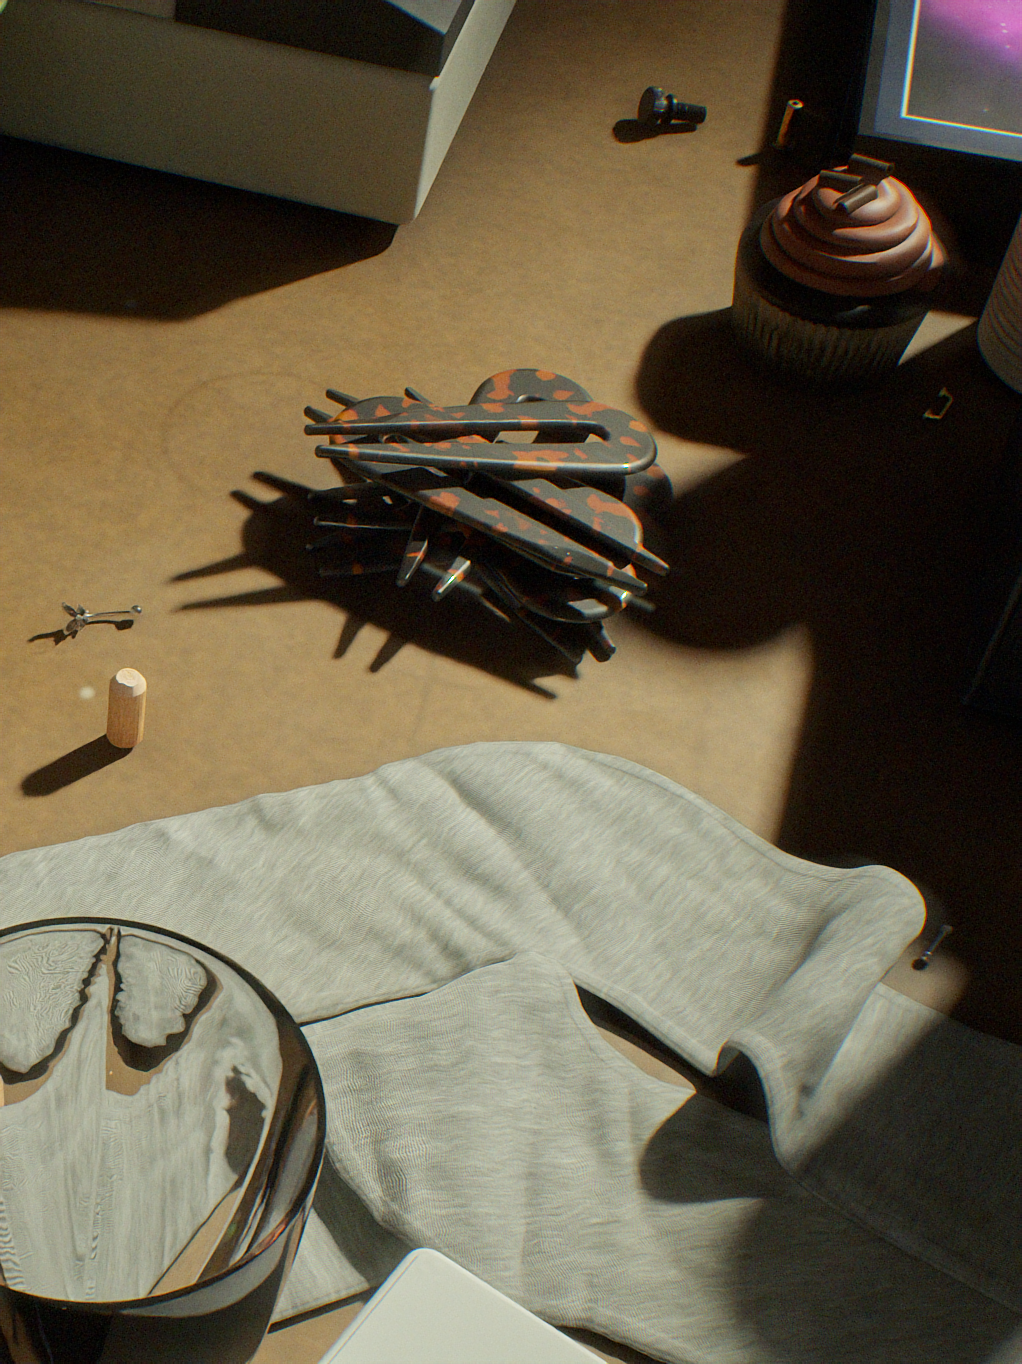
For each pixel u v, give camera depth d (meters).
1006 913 0.658
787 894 0.654
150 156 0.852
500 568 0.719
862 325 0.763
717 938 0.647
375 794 0.679
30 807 0.680
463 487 0.729
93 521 0.754
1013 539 0.689
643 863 0.664
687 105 0.883
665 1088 0.618
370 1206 0.586
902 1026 0.630
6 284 0.828
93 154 0.861
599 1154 0.604
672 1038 0.627
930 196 0.826
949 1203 0.595
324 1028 0.628
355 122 0.813
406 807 0.676
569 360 0.804
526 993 0.619
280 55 0.806
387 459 0.718
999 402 0.792
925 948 0.650
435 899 0.655
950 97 0.828
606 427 0.745
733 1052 0.612
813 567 0.743
